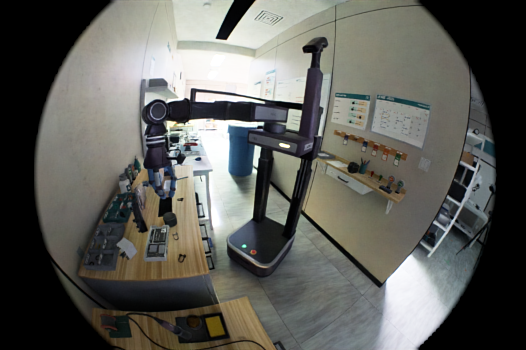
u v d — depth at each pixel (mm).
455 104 384
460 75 263
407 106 744
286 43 1921
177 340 200
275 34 2077
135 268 291
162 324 143
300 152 765
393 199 784
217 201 2136
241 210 2023
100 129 443
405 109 766
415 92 655
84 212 304
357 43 954
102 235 328
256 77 3032
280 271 1218
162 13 766
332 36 1173
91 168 385
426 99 590
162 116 325
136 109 920
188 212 593
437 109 530
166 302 355
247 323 305
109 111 506
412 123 739
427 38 361
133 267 291
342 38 1076
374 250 1086
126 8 243
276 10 1307
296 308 874
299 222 1915
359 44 941
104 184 495
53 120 126
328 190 1635
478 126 927
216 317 295
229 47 2665
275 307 881
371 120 1077
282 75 2169
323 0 910
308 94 784
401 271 1057
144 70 908
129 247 312
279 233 1362
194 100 415
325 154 1596
